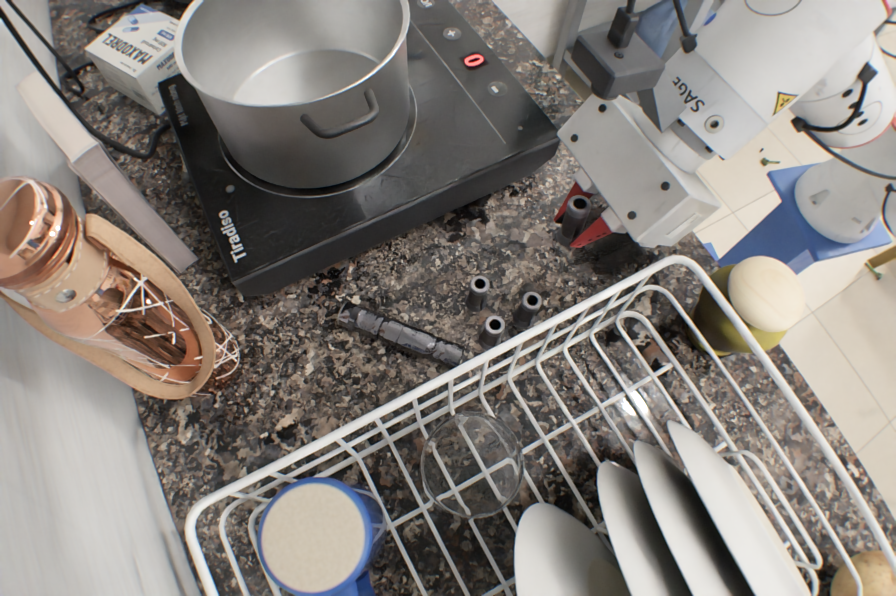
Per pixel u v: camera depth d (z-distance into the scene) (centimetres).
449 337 48.4
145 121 59.1
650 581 24.5
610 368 44.9
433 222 53.4
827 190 72.3
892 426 128.2
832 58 25.9
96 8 68.4
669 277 50.9
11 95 46.2
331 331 48.7
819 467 43.4
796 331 139.4
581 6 143.0
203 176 47.9
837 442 44.2
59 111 35.6
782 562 25.8
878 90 29.8
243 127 39.8
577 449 44.4
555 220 41.4
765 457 43.9
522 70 61.9
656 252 52.0
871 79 27.3
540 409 45.8
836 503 42.1
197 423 45.2
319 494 31.9
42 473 28.6
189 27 41.2
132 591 31.5
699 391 46.3
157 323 32.8
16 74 49.2
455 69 53.1
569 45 156.6
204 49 44.3
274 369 47.2
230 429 45.1
